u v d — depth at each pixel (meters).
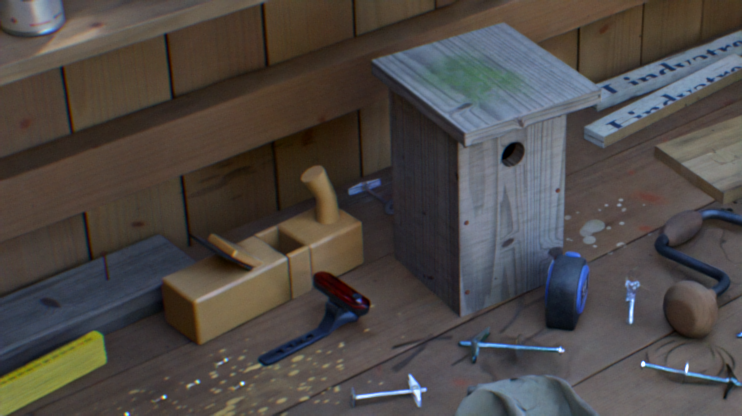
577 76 1.828
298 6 1.954
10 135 1.766
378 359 1.823
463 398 1.776
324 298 1.911
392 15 2.059
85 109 1.816
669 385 1.810
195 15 1.713
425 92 1.783
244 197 2.020
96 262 1.889
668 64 2.376
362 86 2.012
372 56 2.003
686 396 1.796
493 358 1.835
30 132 1.781
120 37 1.664
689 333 1.862
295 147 2.041
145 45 1.835
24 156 1.770
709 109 2.314
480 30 1.907
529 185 1.865
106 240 1.907
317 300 1.907
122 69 1.827
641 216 2.082
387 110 2.119
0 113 1.747
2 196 1.736
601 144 2.212
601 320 1.901
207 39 1.887
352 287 1.931
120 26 1.665
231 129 1.904
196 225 1.988
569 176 2.151
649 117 2.261
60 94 1.786
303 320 1.875
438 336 1.863
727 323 1.907
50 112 1.787
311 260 1.903
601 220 2.070
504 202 1.854
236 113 1.899
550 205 1.900
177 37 1.859
